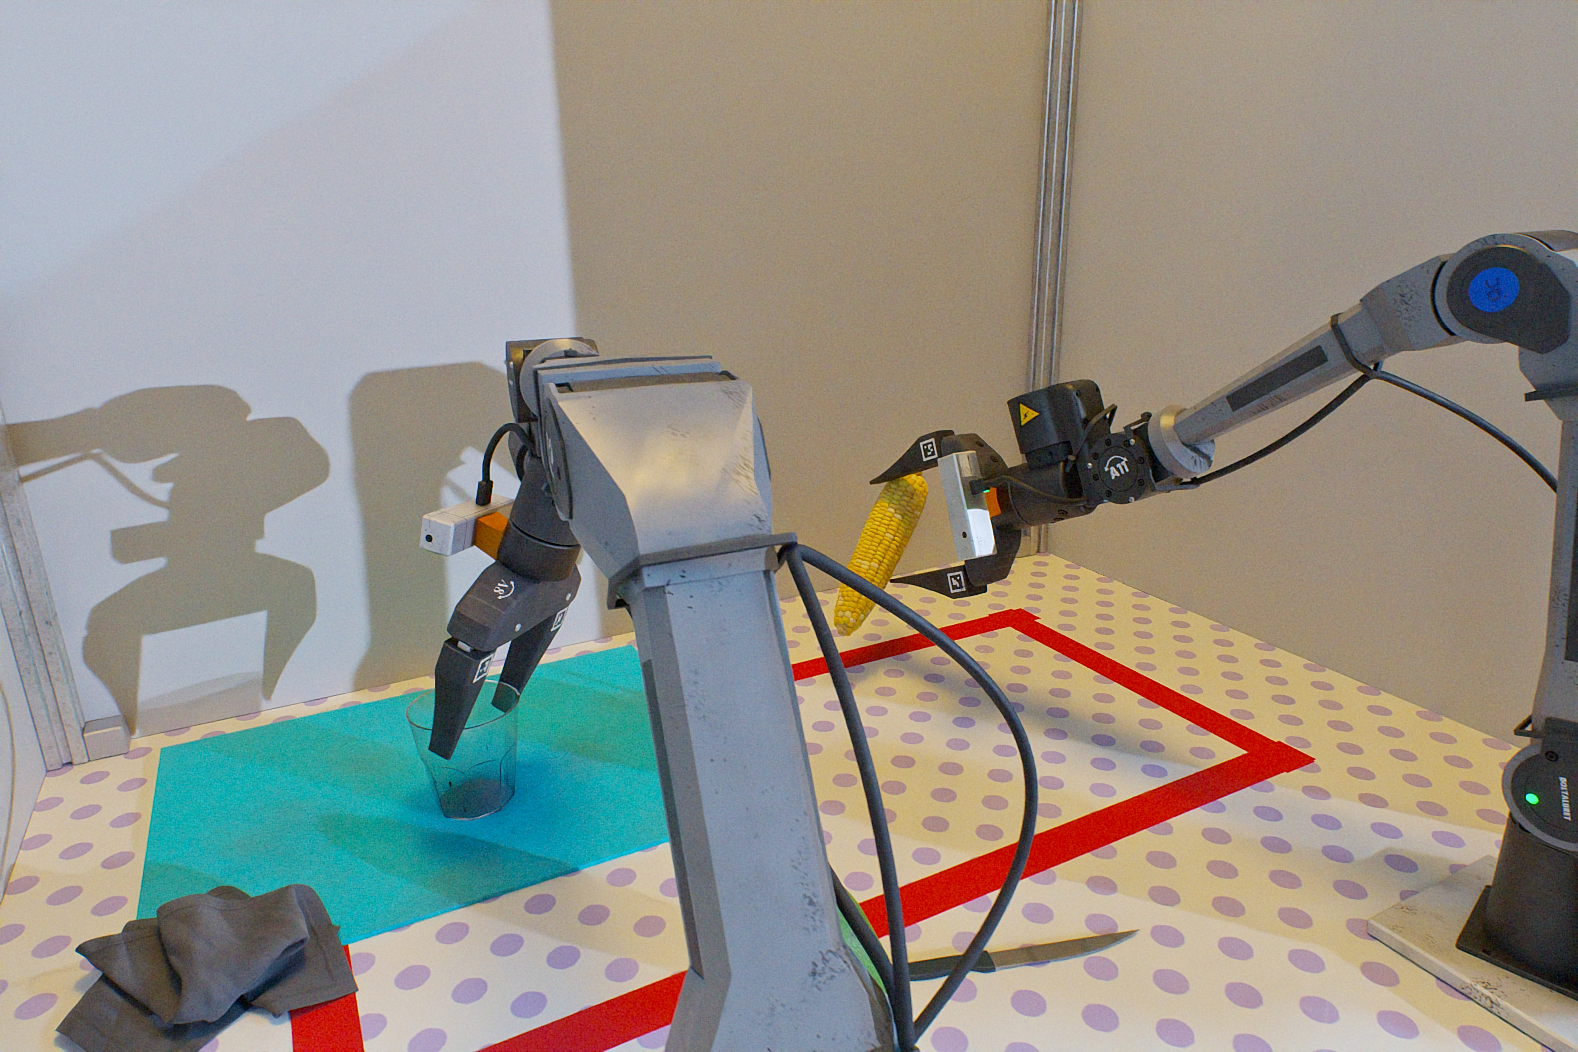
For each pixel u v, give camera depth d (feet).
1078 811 2.548
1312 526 3.276
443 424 3.155
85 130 2.541
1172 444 2.360
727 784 1.119
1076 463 2.618
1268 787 2.641
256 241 2.783
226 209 2.729
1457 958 1.984
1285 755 2.791
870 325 3.815
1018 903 2.215
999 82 3.805
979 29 3.702
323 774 2.740
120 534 2.812
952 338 4.016
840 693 1.147
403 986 2.001
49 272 2.582
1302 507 3.298
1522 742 2.804
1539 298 1.690
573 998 1.965
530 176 3.084
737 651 1.156
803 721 3.014
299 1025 1.907
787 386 3.712
